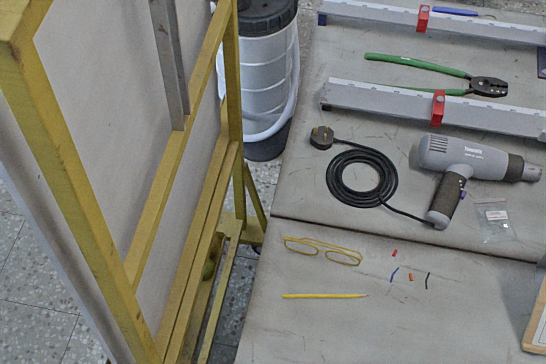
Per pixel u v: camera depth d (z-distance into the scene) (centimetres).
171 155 108.8
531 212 133.9
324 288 124.4
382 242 129.8
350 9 158.4
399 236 130.6
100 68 85.3
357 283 125.0
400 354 117.6
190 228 154.0
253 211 228.8
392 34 161.0
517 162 133.8
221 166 164.5
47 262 217.4
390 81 152.7
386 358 117.2
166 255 136.5
